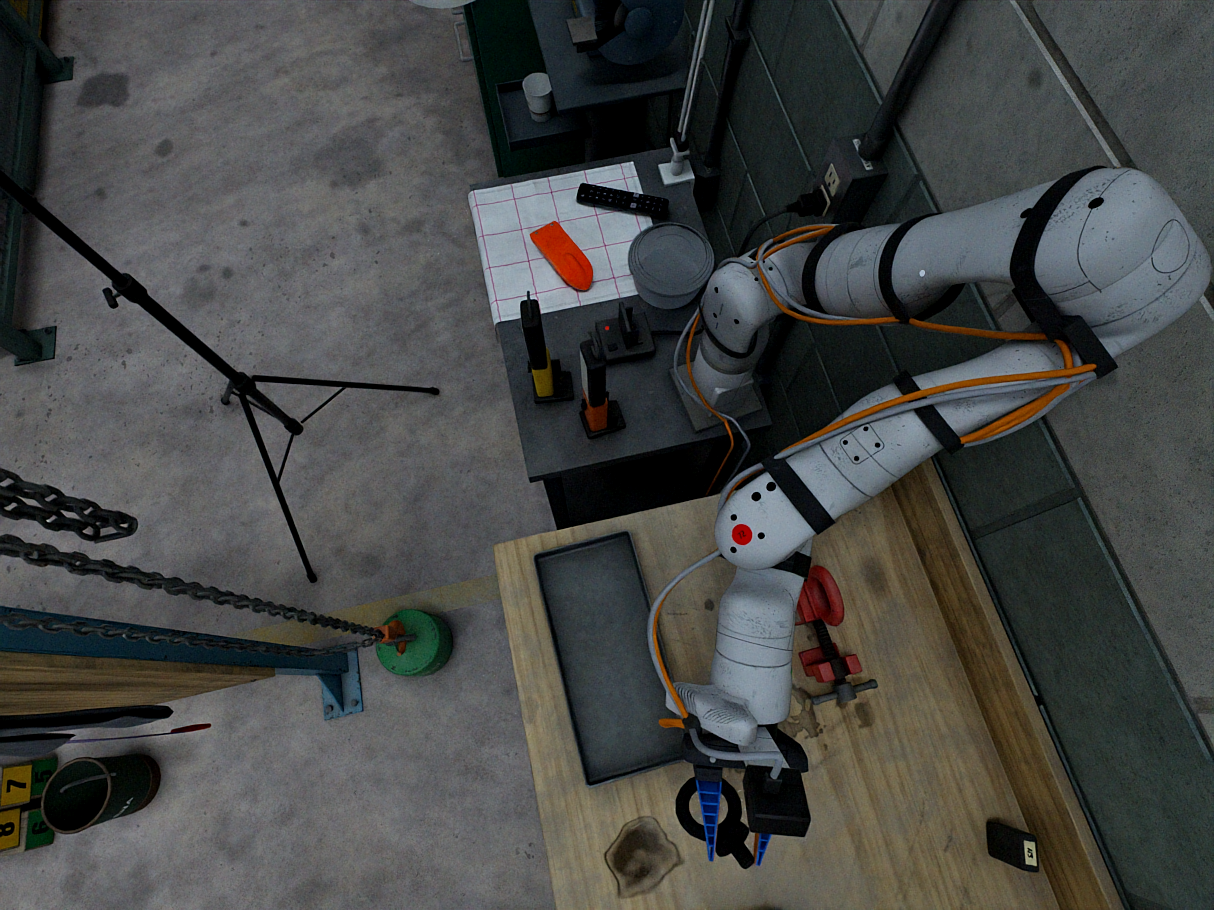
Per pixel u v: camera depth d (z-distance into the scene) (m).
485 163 2.302
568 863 0.789
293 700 1.699
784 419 1.365
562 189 1.260
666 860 0.789
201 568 1.820
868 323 0.601
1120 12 0.493
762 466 0.563
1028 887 0.776
